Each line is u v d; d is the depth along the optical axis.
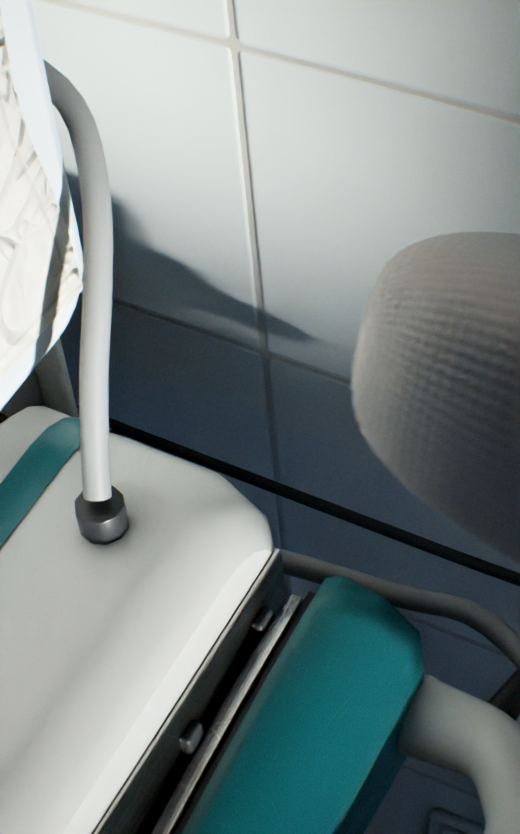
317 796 0.603
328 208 0.707
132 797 0.573
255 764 0.601
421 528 0.858
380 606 0.640
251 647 0.640
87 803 0.542
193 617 0.583
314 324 0.774
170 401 0.891
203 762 0.600
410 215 0.684
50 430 0.633
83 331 0.566
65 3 0.693
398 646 0.638
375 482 0.847
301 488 0.889
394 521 0.866
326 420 0.828
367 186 0.684
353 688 0.622
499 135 0.624
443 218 0.675
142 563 0.586
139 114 0.724
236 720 0.612
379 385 0.109
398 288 0.108
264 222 0.737
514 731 0.641
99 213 0.561
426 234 0.687
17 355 0.583
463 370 0.103
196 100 0.698
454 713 0.646
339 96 0.652
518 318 0.100
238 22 0.650
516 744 0.636
